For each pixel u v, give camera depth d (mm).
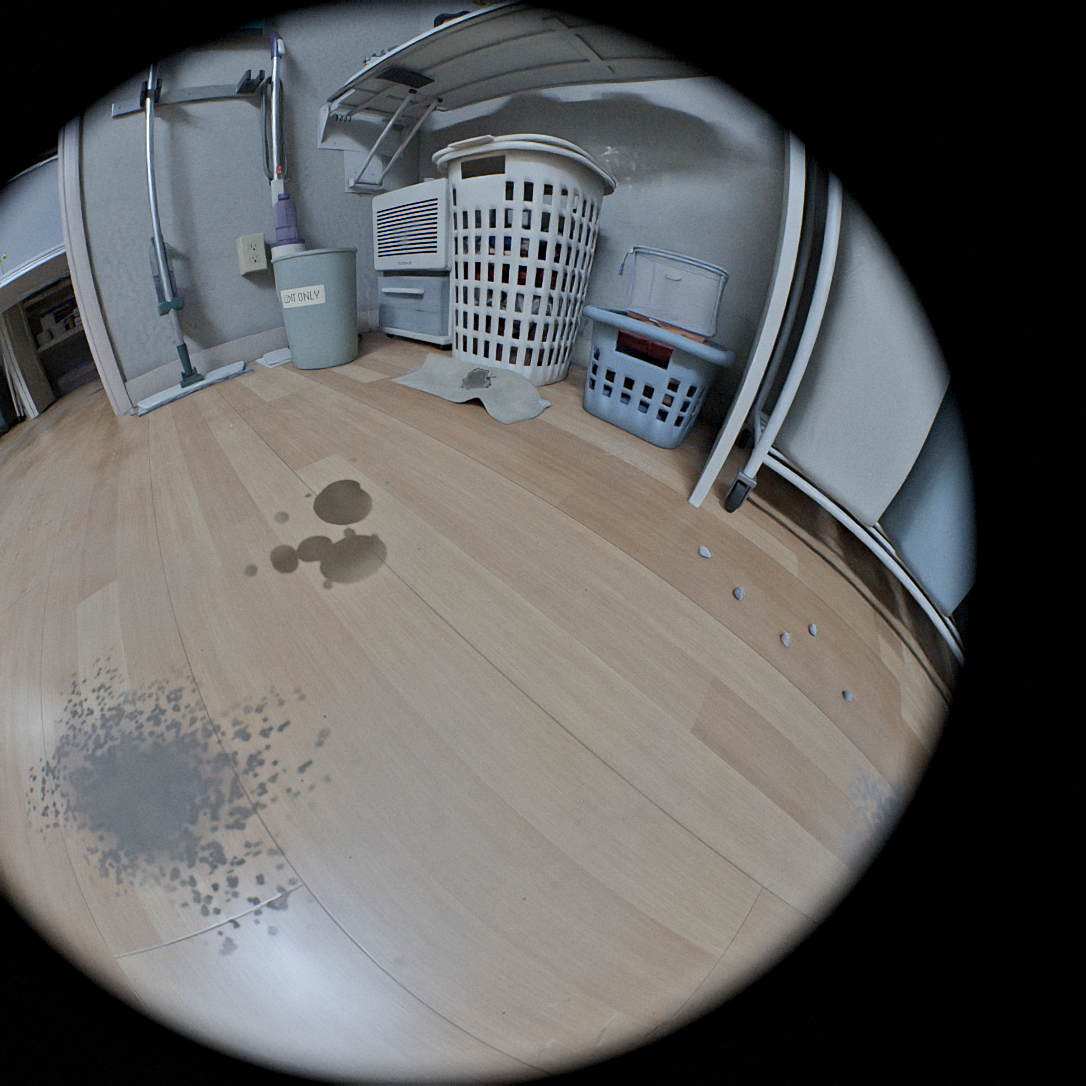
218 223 555
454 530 334
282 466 422
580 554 311
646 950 71
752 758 150
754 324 415
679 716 190
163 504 371
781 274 142
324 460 429
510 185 507
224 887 111
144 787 145
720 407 583
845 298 114
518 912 111
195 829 134
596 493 383
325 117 434
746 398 254
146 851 112
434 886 127
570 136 397
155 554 307
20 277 422
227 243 615
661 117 209
